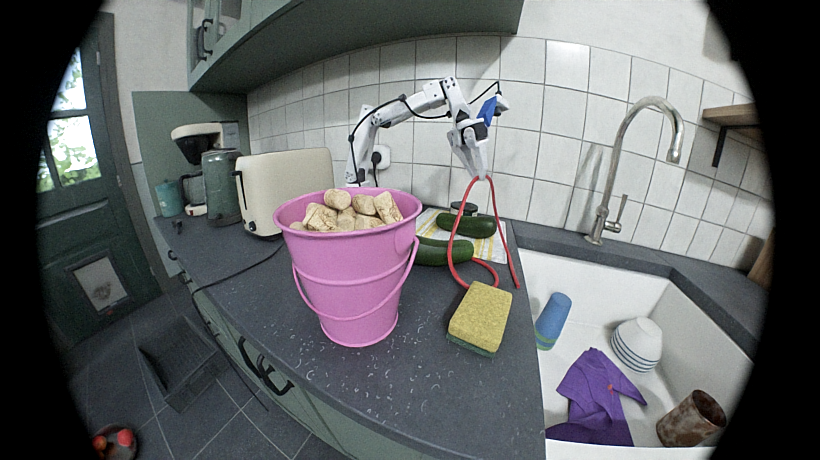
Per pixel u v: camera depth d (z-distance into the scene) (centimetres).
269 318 22.7
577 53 35.9
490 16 35.8
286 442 61.9
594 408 25.5
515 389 15.6
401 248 16.9
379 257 15.8
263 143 93.4
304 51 55.2
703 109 22.7
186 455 41.5
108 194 75.7
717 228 28.2
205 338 88.0
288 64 63.4
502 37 42.6
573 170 47.8
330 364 18.3
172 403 52.8
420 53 52.9
